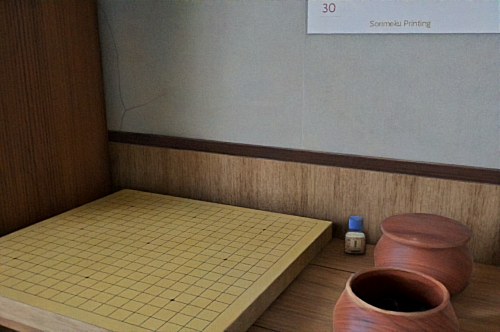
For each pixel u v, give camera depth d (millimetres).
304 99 871
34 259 729
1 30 828
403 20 767
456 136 777
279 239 798
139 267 703
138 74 1012
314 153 882
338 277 739
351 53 817
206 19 916
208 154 981
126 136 1058
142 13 973
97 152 1054
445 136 784
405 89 793
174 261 721
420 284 566
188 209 937
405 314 480
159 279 668
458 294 690
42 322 602
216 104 950
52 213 965
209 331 551
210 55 930
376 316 490
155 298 620
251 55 894
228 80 926
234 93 927
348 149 858
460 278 641
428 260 636
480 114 755
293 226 852
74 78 977
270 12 860
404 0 760
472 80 748
